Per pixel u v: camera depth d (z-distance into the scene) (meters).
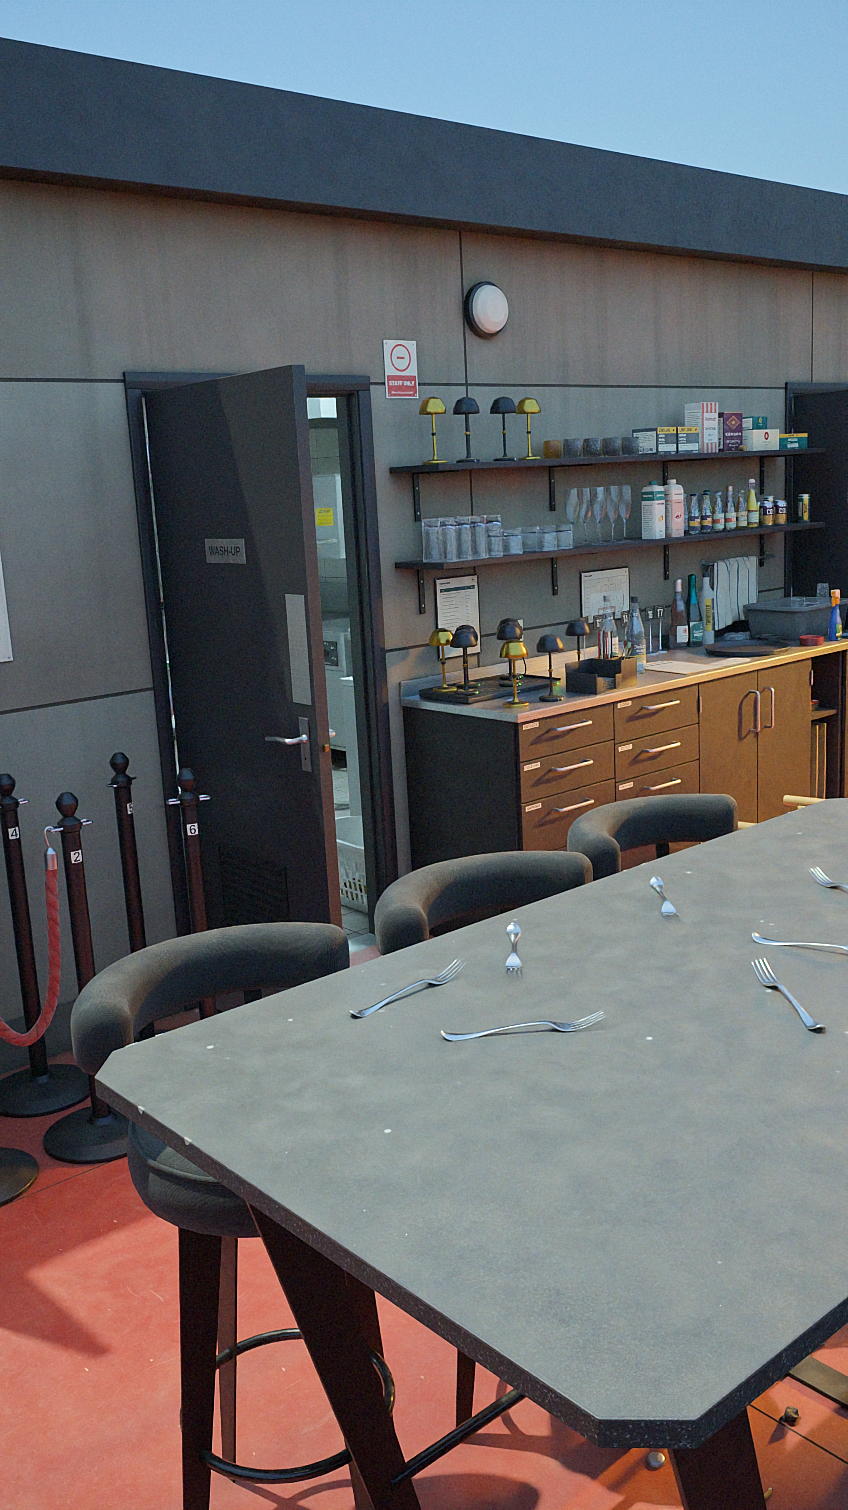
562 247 5.033
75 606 3.883
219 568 3.759
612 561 5.448
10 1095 3.687
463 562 4.529
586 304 5.159
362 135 4.126
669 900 2.056
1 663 3.754
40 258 3.685
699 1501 1.125
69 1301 2.776
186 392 3.738
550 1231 1.172
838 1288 1.069
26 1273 2.885
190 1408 1.916
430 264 4.615
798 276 6.064
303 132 3.981
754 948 1.832
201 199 3.965
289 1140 1.361
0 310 3.628
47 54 3.435
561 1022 1.619
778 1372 1.000
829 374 6.327
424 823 4.798
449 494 4.805
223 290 4.082
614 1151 1.304
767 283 5.915
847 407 5.931
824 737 5.690
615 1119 1.369
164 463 3.912
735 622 6.045
